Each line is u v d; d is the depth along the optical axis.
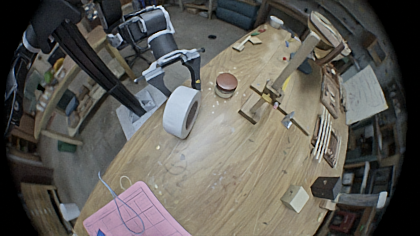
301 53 0.108
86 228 0.161
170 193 0.259
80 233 0.138
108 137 1.079
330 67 0.463
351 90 0.337
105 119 1.151
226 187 0.268
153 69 0.213
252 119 0.307
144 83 1.320
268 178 0.273
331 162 0.268
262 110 0.315
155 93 0.728
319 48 0.193
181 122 0.213
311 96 0.350
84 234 0.144
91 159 0.972
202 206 0.250
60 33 0.078
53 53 0.805
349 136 0.885
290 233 0.199
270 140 0.310
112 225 0.198
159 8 0.158
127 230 0.201
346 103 0.352
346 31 0.538
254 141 0.309
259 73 0.392
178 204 0.249
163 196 0.255
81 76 1.443
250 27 1.731
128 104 0.506
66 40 0.109
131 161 0.282
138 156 0.288
